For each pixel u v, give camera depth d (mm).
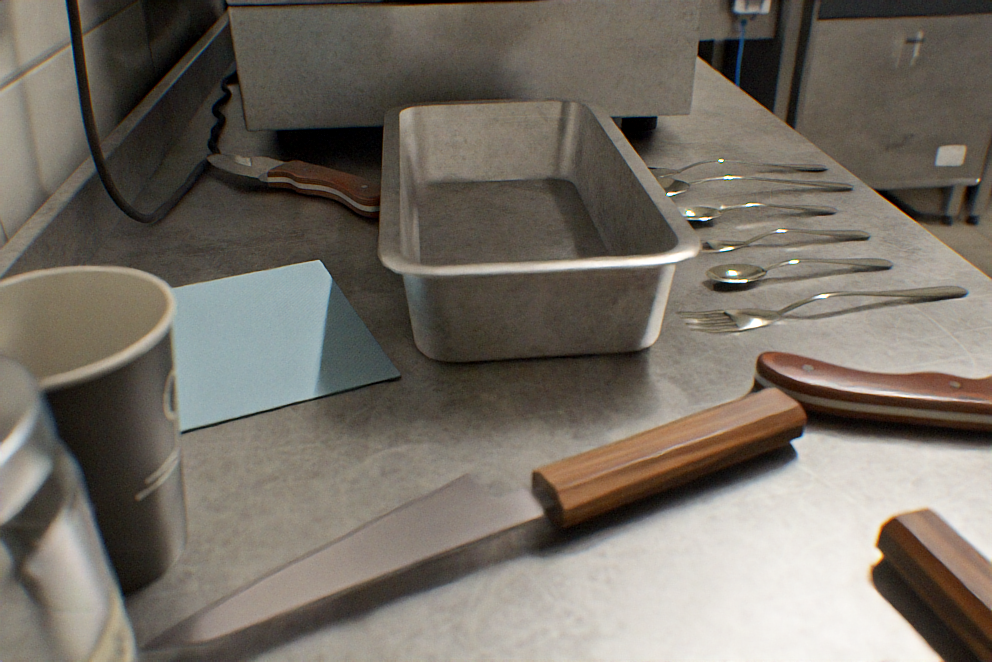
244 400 457
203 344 507
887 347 500
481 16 770
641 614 332
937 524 342
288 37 764
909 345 502
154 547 340
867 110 2600
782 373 443
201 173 766
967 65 2560
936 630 324
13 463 196
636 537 368
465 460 414
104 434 298
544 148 733
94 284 349
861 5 2439
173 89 843
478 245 623
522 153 733
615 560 357
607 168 635
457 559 358
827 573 349
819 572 350
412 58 782
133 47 826
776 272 585
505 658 315
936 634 322
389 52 778
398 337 515
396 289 569
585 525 375
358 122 806
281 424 440
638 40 793
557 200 697
